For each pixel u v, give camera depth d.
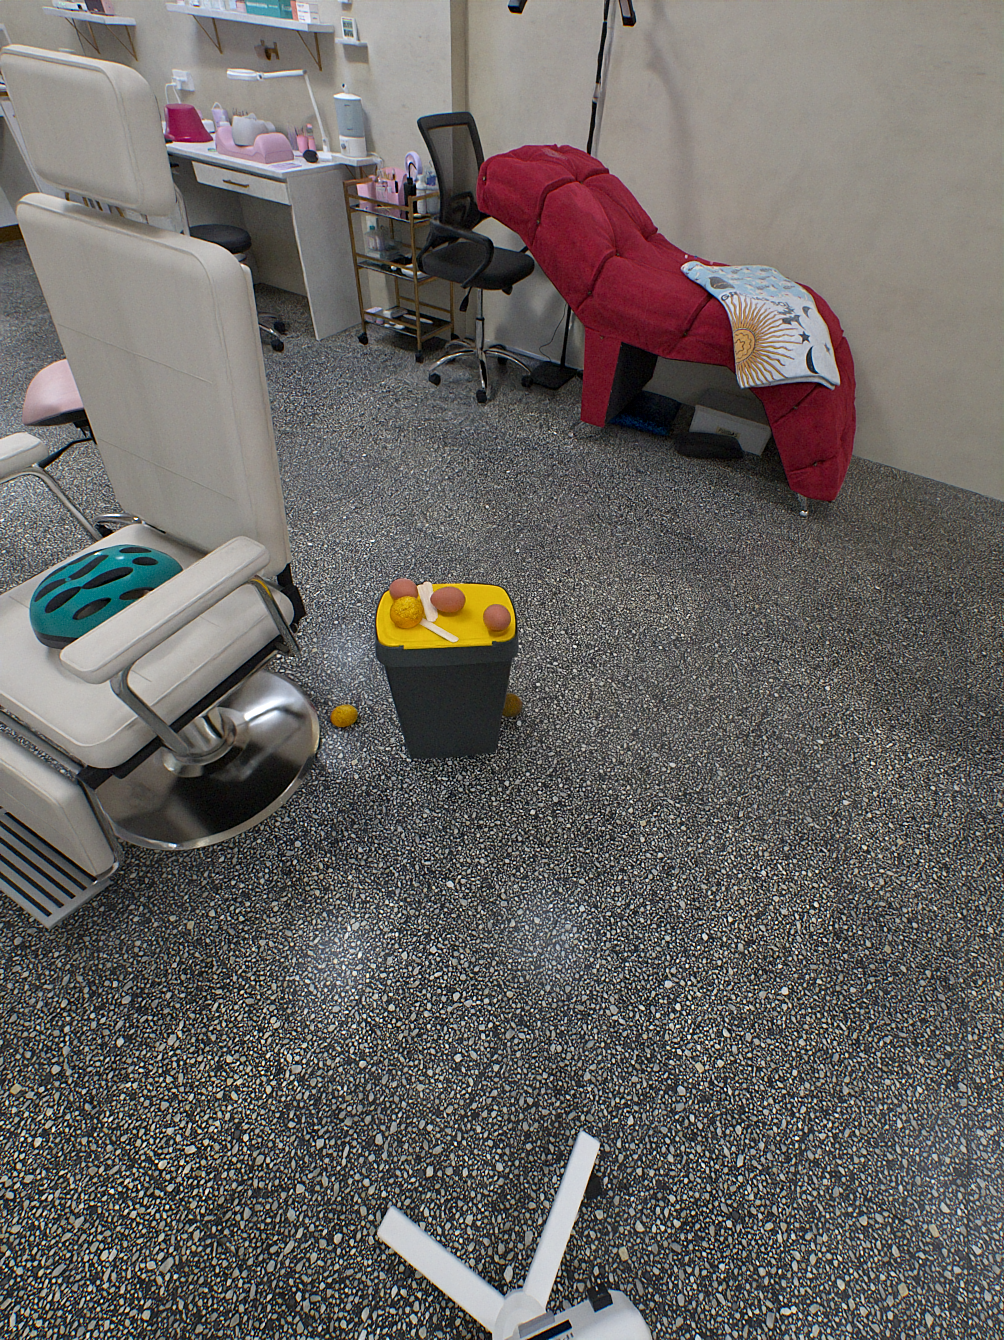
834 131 2.151
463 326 3.405
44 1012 1.094
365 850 1.349
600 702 1.697
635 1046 1.133
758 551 2.259
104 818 1.075
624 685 1.748
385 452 2.527
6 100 3.374
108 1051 1.062
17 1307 0.853
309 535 2.104
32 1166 0.954
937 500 2.631
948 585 2.211
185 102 3.228
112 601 0.963
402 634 1.156
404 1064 1.084
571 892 1.322
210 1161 0.975
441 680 1.238
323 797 1.429
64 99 0.712
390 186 2.871
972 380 2.439
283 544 1.102
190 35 2.967
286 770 1.440
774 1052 1.145
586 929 1.271
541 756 1.557
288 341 3.227
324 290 3.159
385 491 2.329
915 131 2.053
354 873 1.312
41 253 0.889
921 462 2.736
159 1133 0.993
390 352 3.238
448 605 1.186
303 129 3.005
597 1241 0.948
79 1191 0.939
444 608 1.193
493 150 2.742
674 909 1.315
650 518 2.351
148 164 0.732
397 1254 0.920
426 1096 1.055
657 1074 1.105
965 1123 1.093
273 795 1.396
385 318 3.107
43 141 0.763
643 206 2.598
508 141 2.687
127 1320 0.853
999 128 1.956
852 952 1.283
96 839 1.054
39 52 0.708
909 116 2.036
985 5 1.808
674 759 1.585
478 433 2.705
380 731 1.570
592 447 2.703
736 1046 1.146
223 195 3.379
